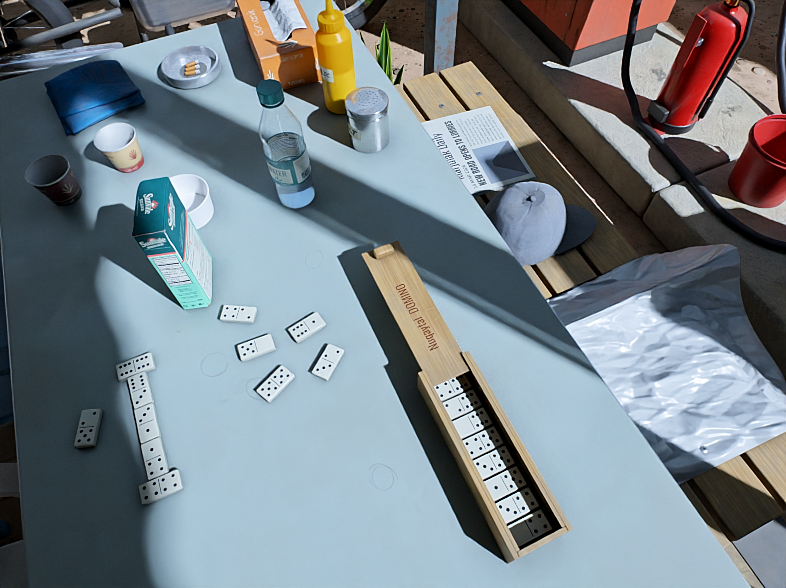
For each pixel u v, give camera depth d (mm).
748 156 1528
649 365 1029
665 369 1024
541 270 1154
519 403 684
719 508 894
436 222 843
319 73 1019
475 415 655
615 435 660
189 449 664
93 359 732
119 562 599
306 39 980
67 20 1860
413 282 733
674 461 934
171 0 1860
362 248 820
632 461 643
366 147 914
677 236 1643
